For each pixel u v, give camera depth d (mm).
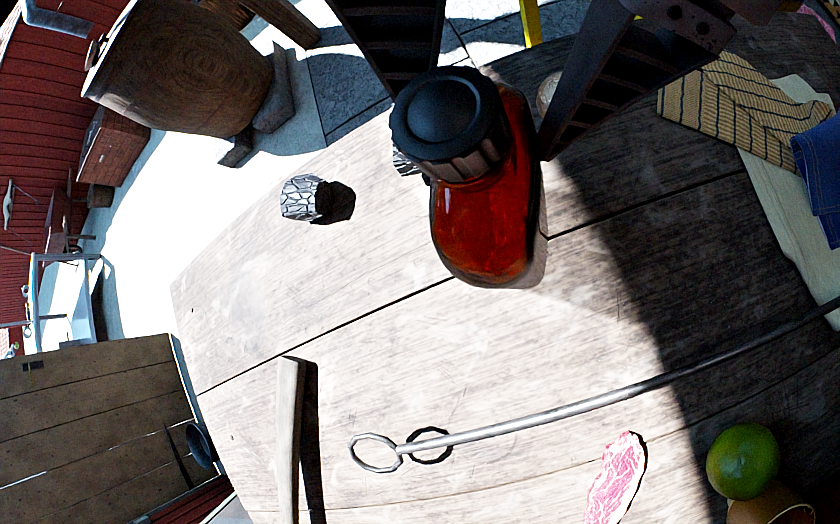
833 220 195
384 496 345
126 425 1111
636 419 276
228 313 380
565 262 280
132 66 494
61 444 673
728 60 207
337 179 324
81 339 1881
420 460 329
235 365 385
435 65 82
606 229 269
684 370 214
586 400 235
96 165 1368
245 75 959
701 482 263
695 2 50
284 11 908
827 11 479
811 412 226
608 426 282
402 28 75
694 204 247
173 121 835
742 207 234
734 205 236
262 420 381
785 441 236
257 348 370
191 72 716
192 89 772
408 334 319
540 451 299
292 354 356
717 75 213
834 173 173
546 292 286
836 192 181
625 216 264
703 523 264
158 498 1117
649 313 266
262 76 1055
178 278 410
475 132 76
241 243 365
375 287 322
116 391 1116
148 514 993
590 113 109
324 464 361
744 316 243
